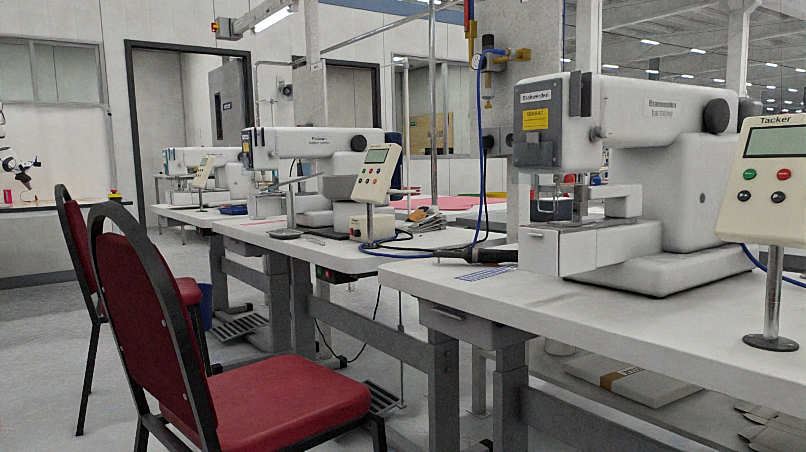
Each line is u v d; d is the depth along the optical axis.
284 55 5.765
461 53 7.166
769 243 0.664
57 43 4.624
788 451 1.307
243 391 1.237
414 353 1.821
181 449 1.096
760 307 0.845
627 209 0.950
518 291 0.983
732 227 0.689
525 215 1.585
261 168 1.877
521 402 1.434
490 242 1.617
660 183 0.997
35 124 3.944
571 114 0.794
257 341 2.931
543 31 1.422
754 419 1.467
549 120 0.814
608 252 0.910
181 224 3.140
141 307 0.980
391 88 6.581
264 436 1.047
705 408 1.556
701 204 0.987
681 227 0.975
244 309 3.668
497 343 0.991
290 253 1.638
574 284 1.025
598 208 2.253
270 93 5.713
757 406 1.542
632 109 0.879
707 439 1.389
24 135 3.909
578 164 0.820
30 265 4.629
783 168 0.667
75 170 4.103
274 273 2.696
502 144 1.525
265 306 3.785
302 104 2.635
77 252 1.990
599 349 0.768
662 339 0.711
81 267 1.986
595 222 0.916
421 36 6.769
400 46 6.602
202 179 2.725
